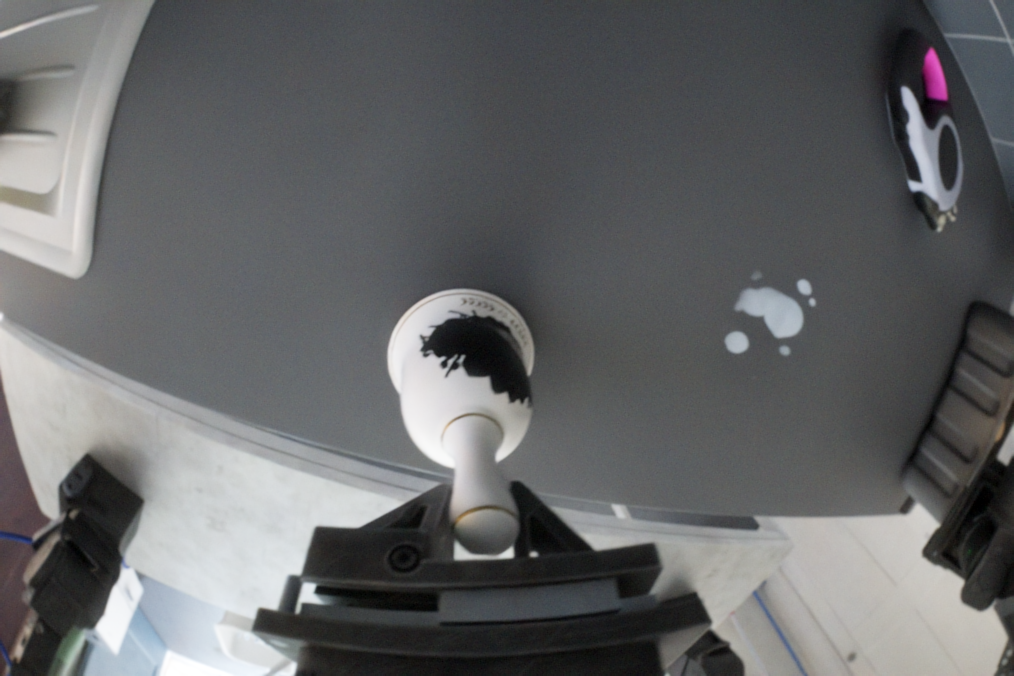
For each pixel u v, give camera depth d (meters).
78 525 0.225
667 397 0.259
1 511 0.433
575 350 0.234
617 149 0.190
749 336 0.251
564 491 0.279
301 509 0.349
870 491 0.407
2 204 0.112
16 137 0.099
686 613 0.070
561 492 0.279
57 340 0.169
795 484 0.340
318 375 0.216
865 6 0.148
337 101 0.160
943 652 0.616
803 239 0.227
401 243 0.195
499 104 0.173
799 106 0.187
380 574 0.084
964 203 0.239
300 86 0.153
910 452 0.402
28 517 0.513
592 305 0.224
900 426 0.359
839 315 0.260
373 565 0.086
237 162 0.162
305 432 0.229
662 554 0.465
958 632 0.601
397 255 0.197
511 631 0.072
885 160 0.209
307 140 0.165
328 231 0.186
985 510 0.154
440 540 0.110
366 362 0.217
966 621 0.590
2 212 0.114
